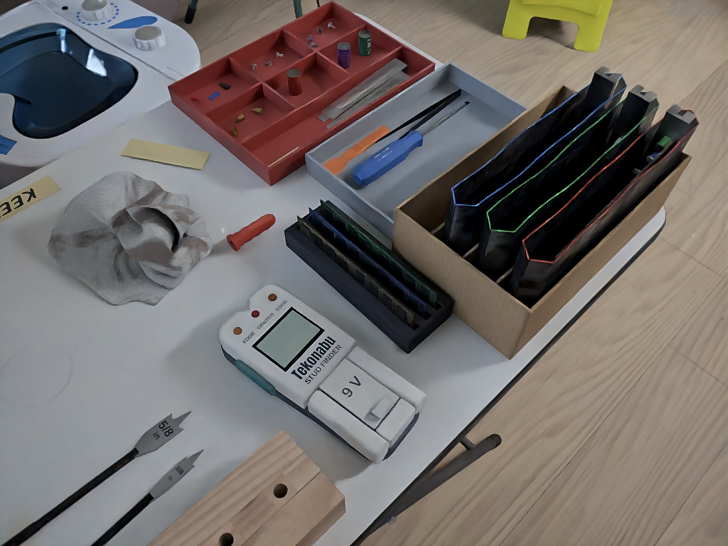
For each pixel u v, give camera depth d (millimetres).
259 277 522
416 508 1048
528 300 437
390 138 617
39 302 506
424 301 485
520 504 1053
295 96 653
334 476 426
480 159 529
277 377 437
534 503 1055
